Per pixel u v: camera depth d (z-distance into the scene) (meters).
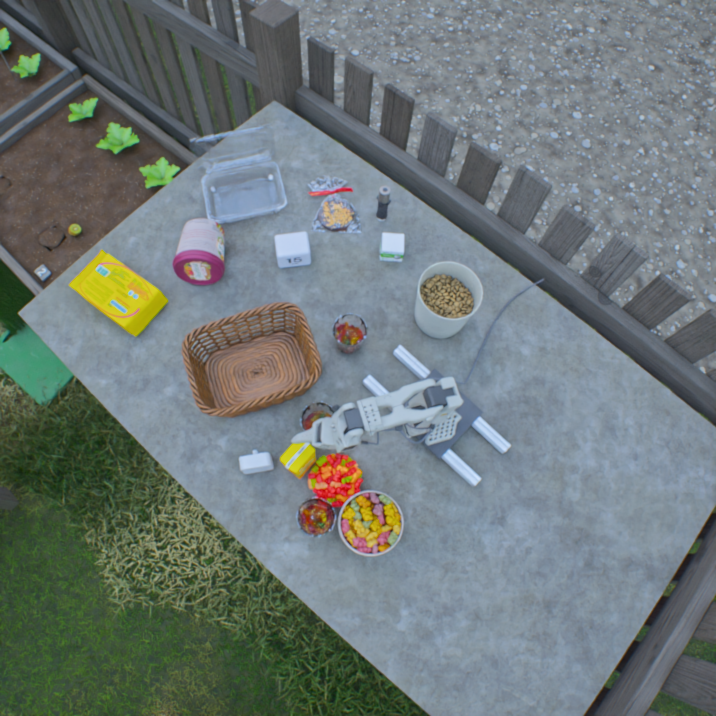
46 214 2.014
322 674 1.804
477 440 1.127
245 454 1.109
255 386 1.154
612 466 1.111
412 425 1.005
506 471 1.106
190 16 1.540
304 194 1.329
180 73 1.907
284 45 1.272
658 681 0.954
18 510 2.025
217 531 2.022
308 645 1.851
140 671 1.841
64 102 2.202
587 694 0.958
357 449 1.117
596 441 1.129
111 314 1.154
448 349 1.196
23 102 2.170
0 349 2.193
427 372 1.155
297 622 1.878
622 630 0.998
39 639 1.865
